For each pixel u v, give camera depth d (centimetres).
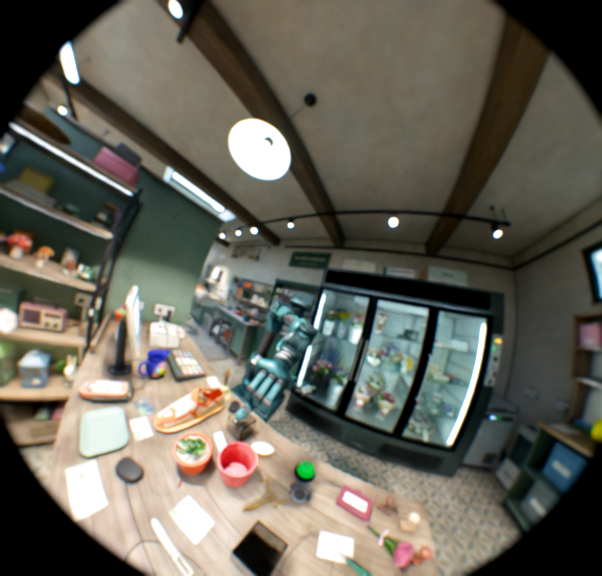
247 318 240.4
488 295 77.6
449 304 96.9
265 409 21.9
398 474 55.4
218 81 45.0
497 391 74.6
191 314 373.9
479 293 83.1
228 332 271.0
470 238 128.2
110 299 51.7
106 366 24.0
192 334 254.1
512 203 56.8
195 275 114.1
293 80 48.8
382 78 36.8
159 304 86.3
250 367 70.4
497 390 75.1
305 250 296.9
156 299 83.9
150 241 74.4
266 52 30.0
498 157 34.1
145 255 72.7
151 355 40.4
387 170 105.2
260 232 289.5
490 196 68.5
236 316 256.1
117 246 53.3
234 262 423.6
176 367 48.6
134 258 65.6
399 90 39.9
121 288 58.8
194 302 369.0
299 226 263.4
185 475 12.1
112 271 50.8
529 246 71.3
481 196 74.9
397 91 41.0
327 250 270.9
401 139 72.1
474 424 49.0
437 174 84.3
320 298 162.6
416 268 185.0
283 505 12.7
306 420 122.2
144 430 16.3
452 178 79.2
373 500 13.9
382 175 112.8
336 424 108.3
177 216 89.1
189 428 26.1
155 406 26.0
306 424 123.2
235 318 247.6
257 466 22.7
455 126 42.7
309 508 12.6
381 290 133.0
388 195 134.0
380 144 83.4
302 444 92.6
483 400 53.5
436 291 106.1
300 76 45.8
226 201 203.2
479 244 126.9
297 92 57.3
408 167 92.7
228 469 18.5
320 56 32.0
